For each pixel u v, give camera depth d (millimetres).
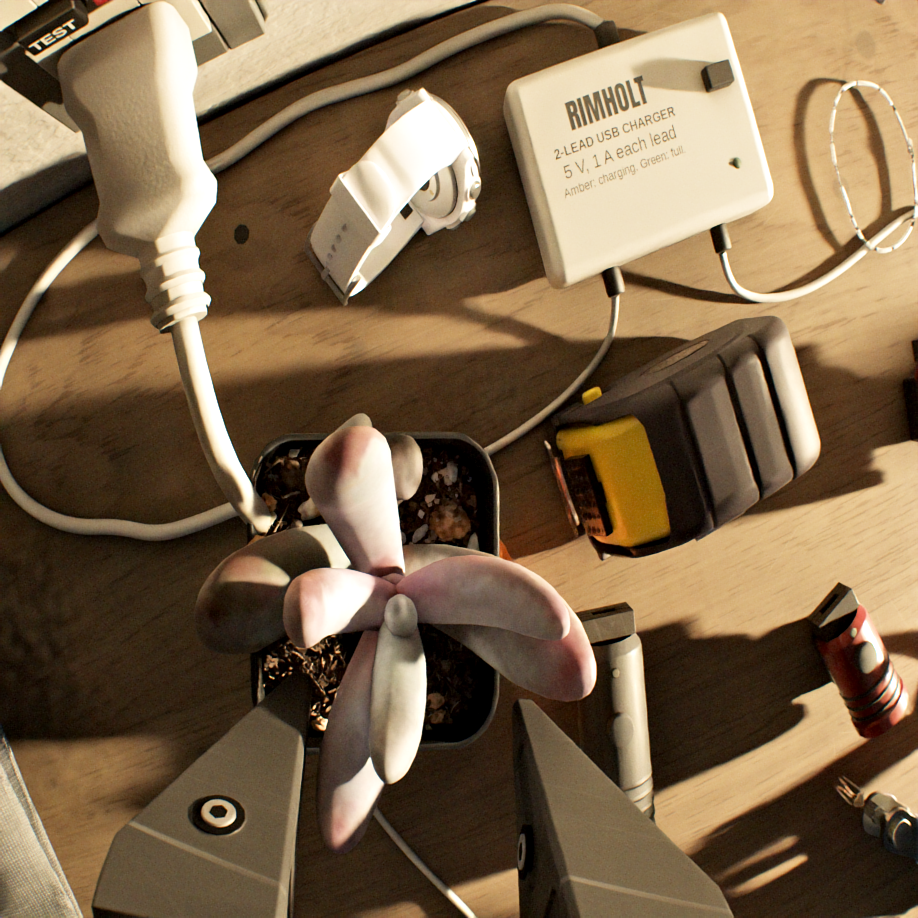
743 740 344
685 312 335
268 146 328
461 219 308
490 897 345
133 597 336
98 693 337
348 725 142
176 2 146
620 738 302
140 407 332
